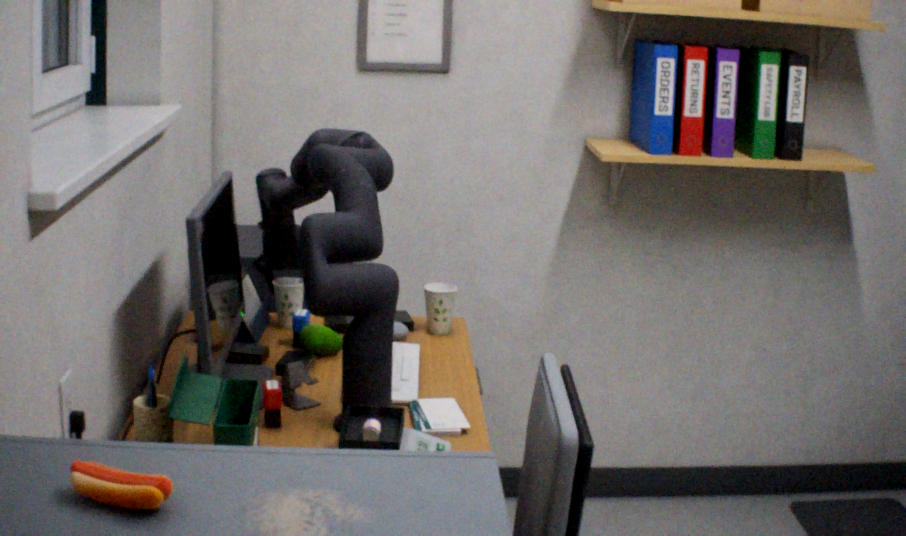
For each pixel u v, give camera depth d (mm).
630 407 3714
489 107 3476
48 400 1770
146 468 1382
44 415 1746
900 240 3628
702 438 3752
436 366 2666
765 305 3657
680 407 3723
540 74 3460
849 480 3809
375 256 2275
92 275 2052
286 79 3430
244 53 3406
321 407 2394
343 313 2207
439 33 3413
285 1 3377
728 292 3641
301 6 3383
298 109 3452
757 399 3730
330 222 2237
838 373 3723
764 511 3678
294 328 2737
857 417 3764
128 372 2365
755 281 3637
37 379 1710
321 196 2747
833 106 3518
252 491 1338
